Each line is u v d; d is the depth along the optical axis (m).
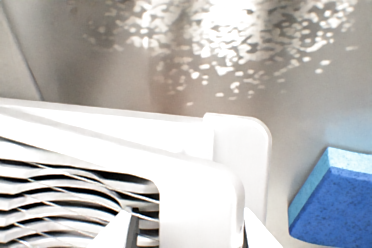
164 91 0.433
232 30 0.403
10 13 0.407
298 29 0.399
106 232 0.192
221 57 0.415
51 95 0.442
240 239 0.181
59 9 0.403
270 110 0.436
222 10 0.395
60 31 0.412
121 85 0.433
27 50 0.422
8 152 0.217
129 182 0.211
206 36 0.406
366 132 0.440
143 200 0.213
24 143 0.217
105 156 0.195
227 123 0.221
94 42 0.414
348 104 0.428
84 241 0.238
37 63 0.427
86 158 0.199
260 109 0.436
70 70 0.429
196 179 0.179
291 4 0.389
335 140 0.446
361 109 0.430
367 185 0.430
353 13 0.390
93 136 0.197
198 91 0.431
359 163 0.438
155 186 0.210
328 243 0.464
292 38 0.403
